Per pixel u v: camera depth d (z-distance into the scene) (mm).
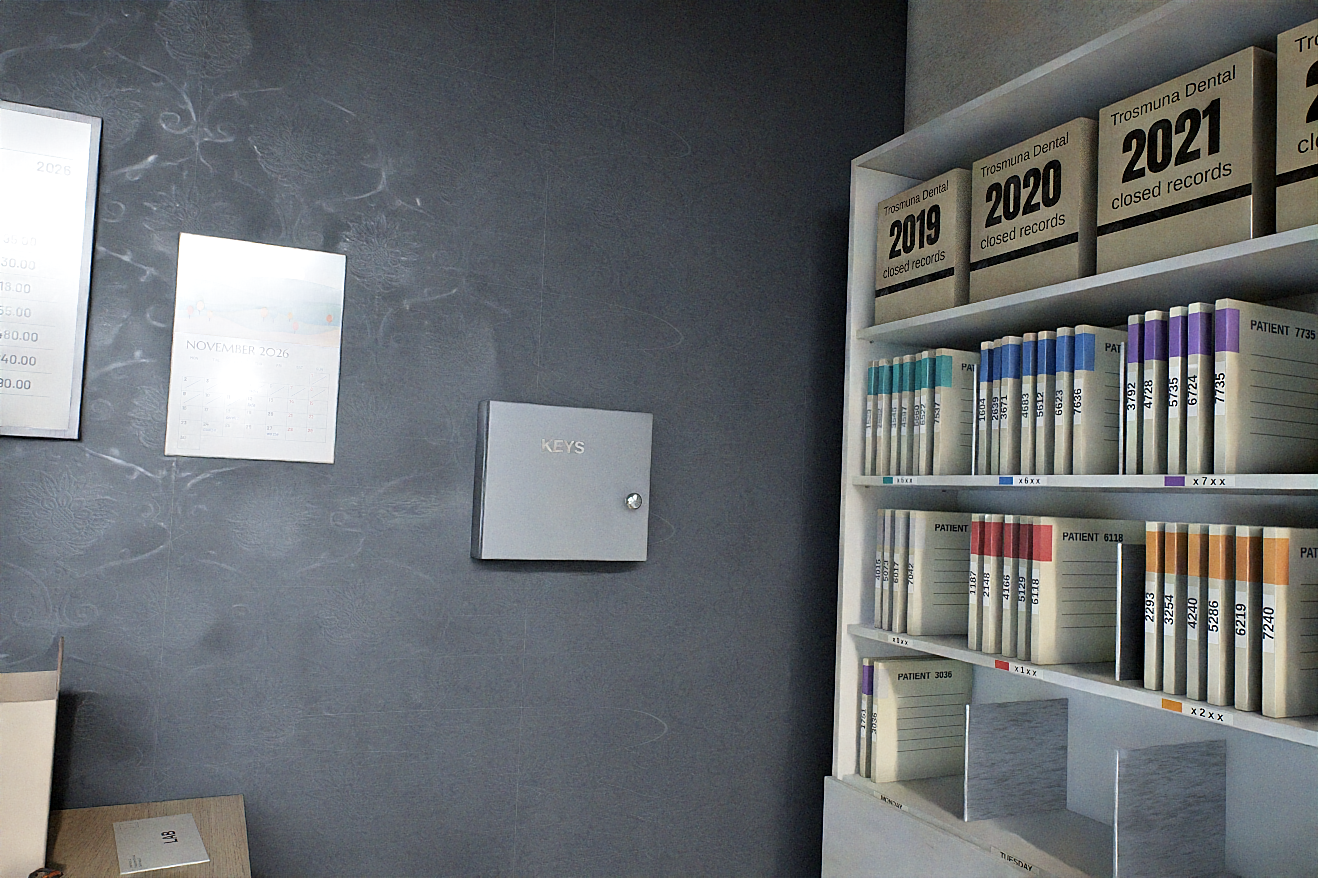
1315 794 1380
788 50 2215
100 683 1597
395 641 1800
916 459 1822
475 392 1880
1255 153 1249
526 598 1909
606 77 2020
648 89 2060
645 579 2019
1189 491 1448
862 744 1919
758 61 2179
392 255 1821
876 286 1953
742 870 2094
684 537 2061
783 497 2169
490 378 1893
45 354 1563
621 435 1915
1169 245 1347
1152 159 1380
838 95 2270
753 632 2125
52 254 1572
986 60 2106
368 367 1796
